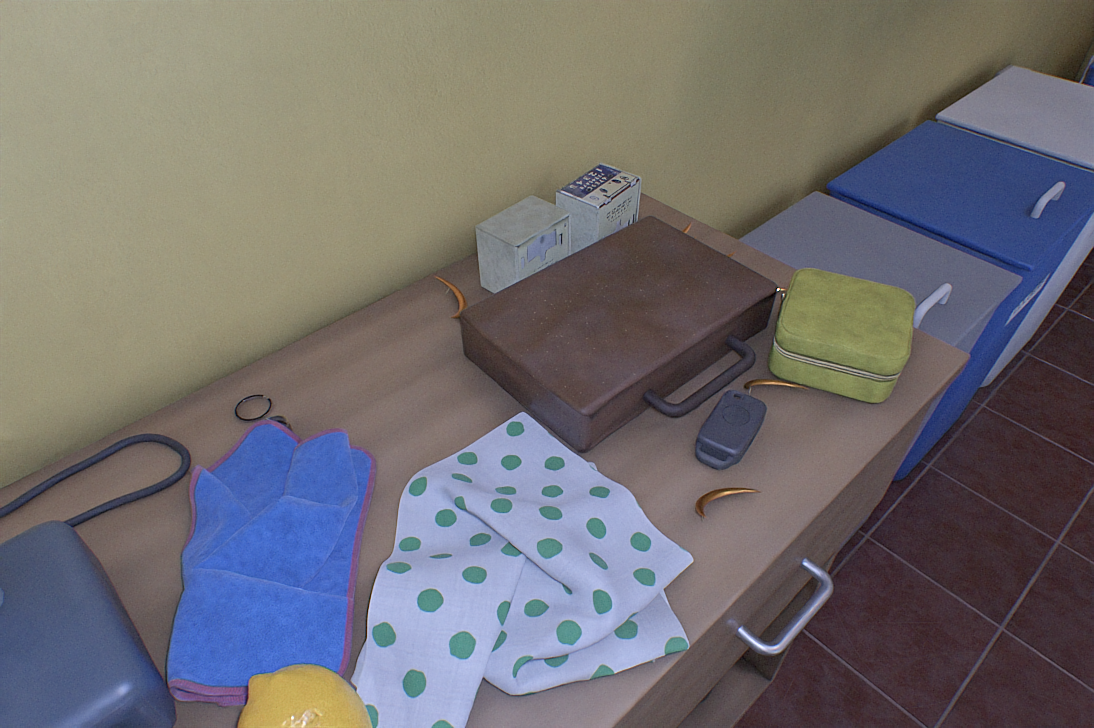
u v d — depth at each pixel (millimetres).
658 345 566
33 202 463
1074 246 1377
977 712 1143
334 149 592
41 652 372
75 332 523
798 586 664
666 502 517
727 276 632
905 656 1210
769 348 637
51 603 392
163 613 457
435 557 462
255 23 500
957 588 1301
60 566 410
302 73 541
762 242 1094
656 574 461
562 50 708
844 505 608
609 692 420
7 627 382
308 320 663
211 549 465
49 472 541
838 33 1065
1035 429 1577
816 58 1058
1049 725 1128
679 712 569
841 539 701
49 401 536
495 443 557
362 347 642
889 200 1181
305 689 357
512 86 688
